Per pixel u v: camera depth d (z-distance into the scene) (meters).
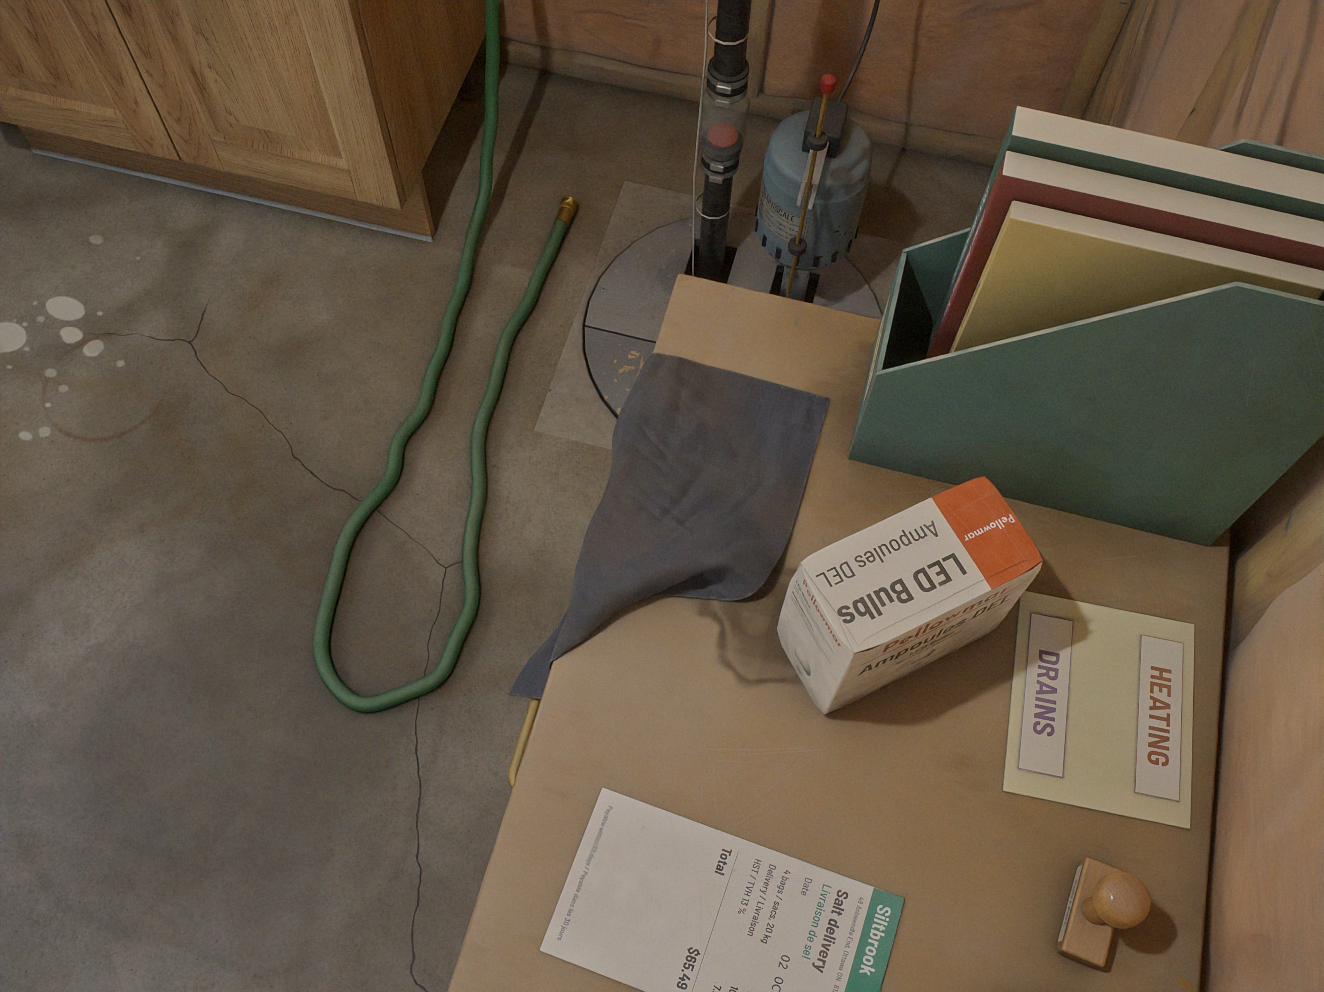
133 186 2.014
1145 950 0.702
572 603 0.788
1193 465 0.740
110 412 1.820
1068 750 0.753
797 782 0.742
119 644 1.658
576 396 1.850
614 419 1.833
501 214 2.002
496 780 1.587
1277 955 0.655
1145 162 0.639
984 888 0.716
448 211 2.003
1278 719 0.702
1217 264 0.641
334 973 1.476
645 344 1.889
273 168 1.800
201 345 1.877
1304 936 0.621
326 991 1.467
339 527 1.744
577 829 0.727
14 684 1.629
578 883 0.711
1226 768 0.760
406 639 1.670
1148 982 0.694
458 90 1.918
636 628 0.785
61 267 1.938
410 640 1.670
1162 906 0.713
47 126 1.855
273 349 1.876
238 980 1.470
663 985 0.687
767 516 0.820
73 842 1.538
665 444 0.844
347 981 1.473
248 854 1.537
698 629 0.785
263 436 1.807
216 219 1.986
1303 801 0.650
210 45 1.597
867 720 0.760
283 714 1.620
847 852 0.724
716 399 0.860
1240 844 0.716
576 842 0.723
